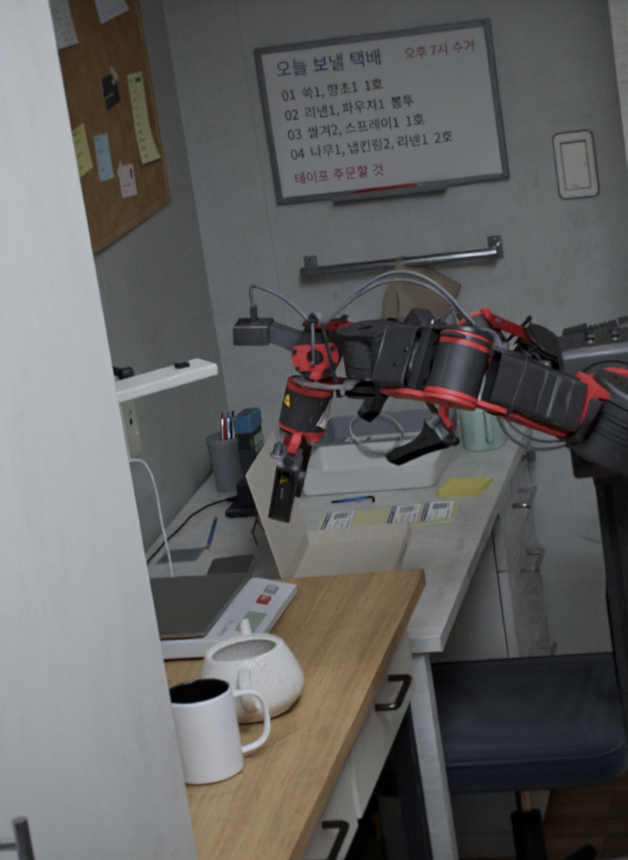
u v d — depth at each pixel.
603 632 4.531
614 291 4.342
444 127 4.309
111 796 2.016
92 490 2.039
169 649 3.000
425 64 4.284
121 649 2.078
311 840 2.571
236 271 4.477
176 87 4.400
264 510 3.576
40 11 2.019
